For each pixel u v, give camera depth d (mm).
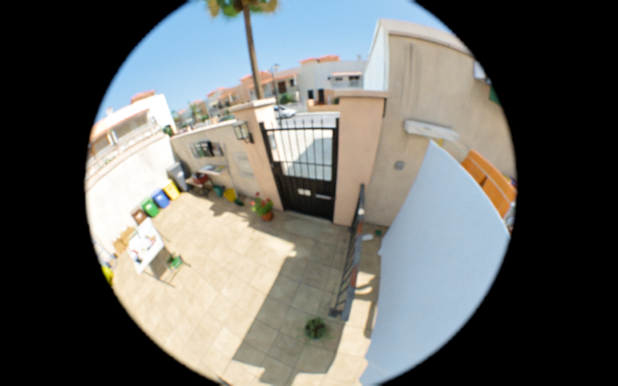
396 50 665
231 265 1685
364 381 285
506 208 203
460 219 350
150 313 784
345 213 1901
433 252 484
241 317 1102
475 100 511
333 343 834
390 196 1584
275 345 852
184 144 2841
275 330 996
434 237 514
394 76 820
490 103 400
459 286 228
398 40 597
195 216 2603
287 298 1305
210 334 858
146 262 935
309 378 518
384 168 1400
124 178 1923
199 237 2119
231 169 2600
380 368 287
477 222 248
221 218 2503
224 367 536
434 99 761
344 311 562
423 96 800
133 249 1042
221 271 1600
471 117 625
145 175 2539
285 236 2058
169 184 3035
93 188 994
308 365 652
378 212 1829
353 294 633
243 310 1176
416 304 433
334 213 1994
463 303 164
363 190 1388
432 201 606
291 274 1555
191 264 1655
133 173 2176
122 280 987
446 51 428
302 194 2053
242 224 2338
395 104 967
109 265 1017
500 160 560
